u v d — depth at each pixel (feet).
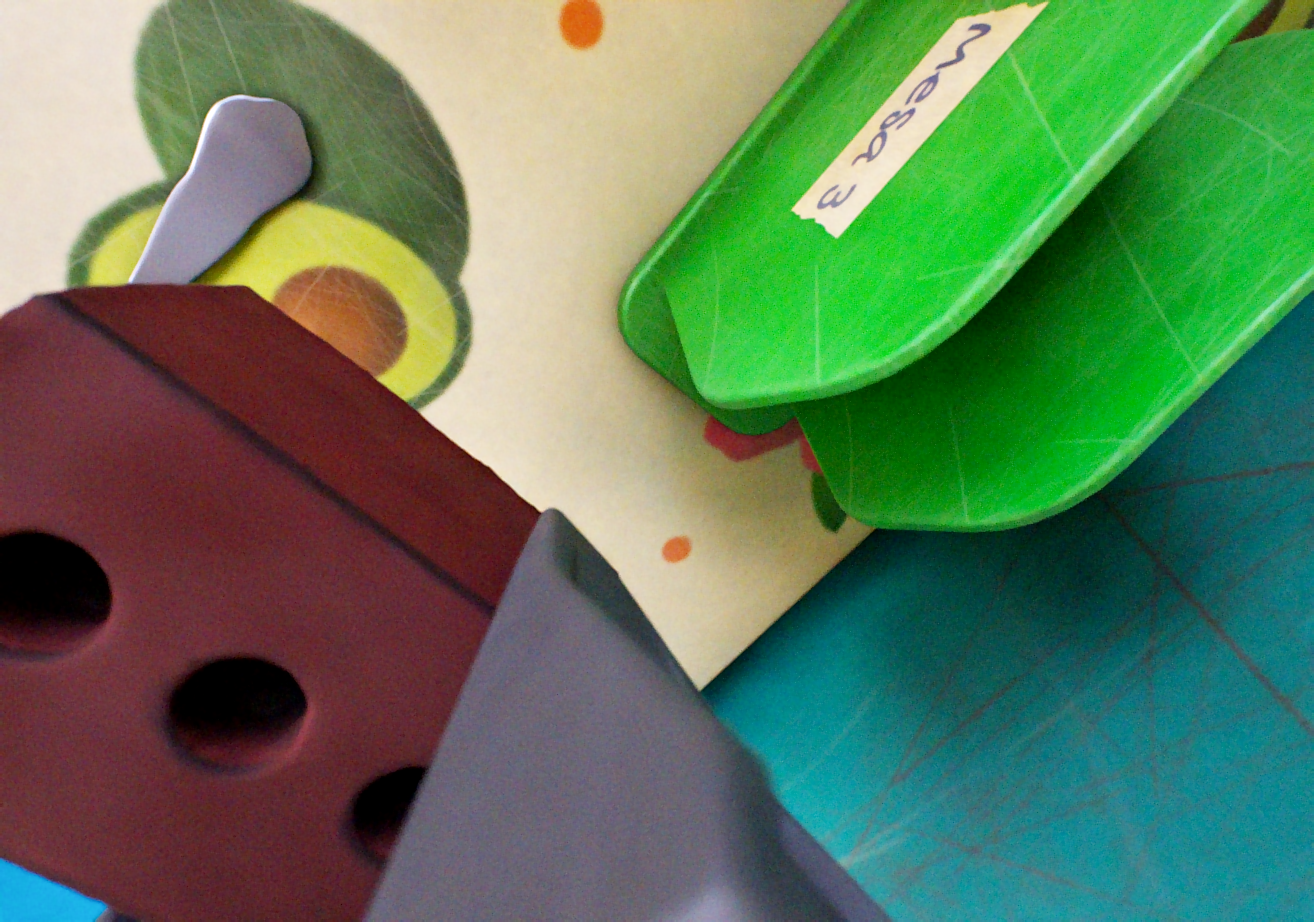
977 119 0.405
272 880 0.270
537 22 0.520
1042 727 0.668
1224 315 0.417
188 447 0.229
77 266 0.508
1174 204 0.479
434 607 0.253
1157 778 0.592
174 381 0.226
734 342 0.474
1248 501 0.668
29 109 0.466
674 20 0.544
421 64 0.512
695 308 0.539
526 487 0.681
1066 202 0.333
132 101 0.477
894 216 0.416
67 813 0.253
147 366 0.223
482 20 0.510
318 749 0.261
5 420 0.221
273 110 0.493
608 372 0.654
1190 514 0.693
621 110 0.561
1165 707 0.617
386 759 0.265
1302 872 0.514
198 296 0.301
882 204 0.431
